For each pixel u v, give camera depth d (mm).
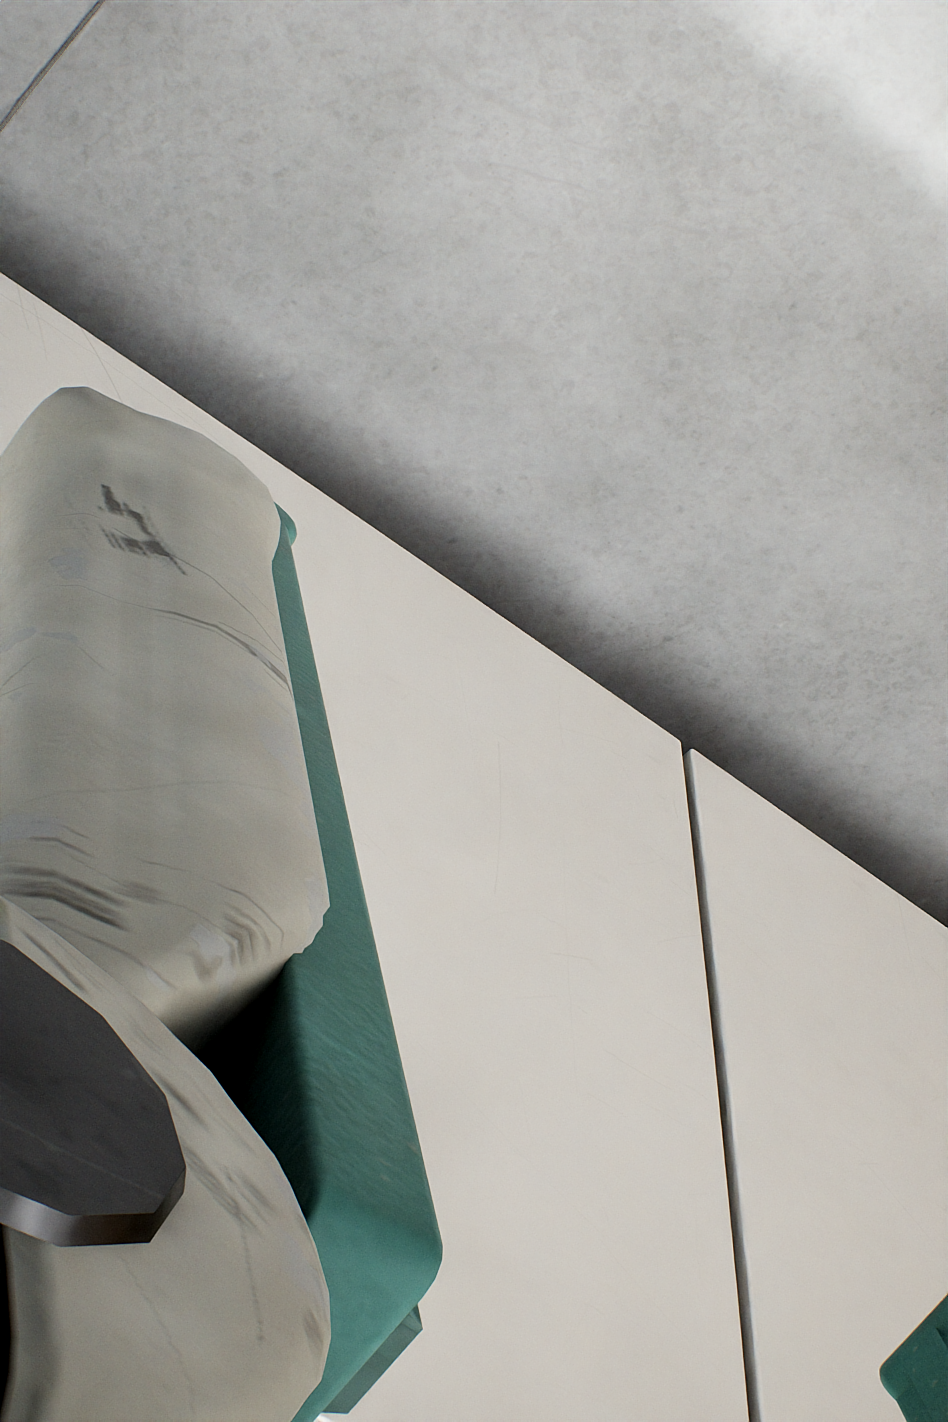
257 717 67
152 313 818
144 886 52
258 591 80
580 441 854
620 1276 581
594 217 794
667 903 729
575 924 681
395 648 713
